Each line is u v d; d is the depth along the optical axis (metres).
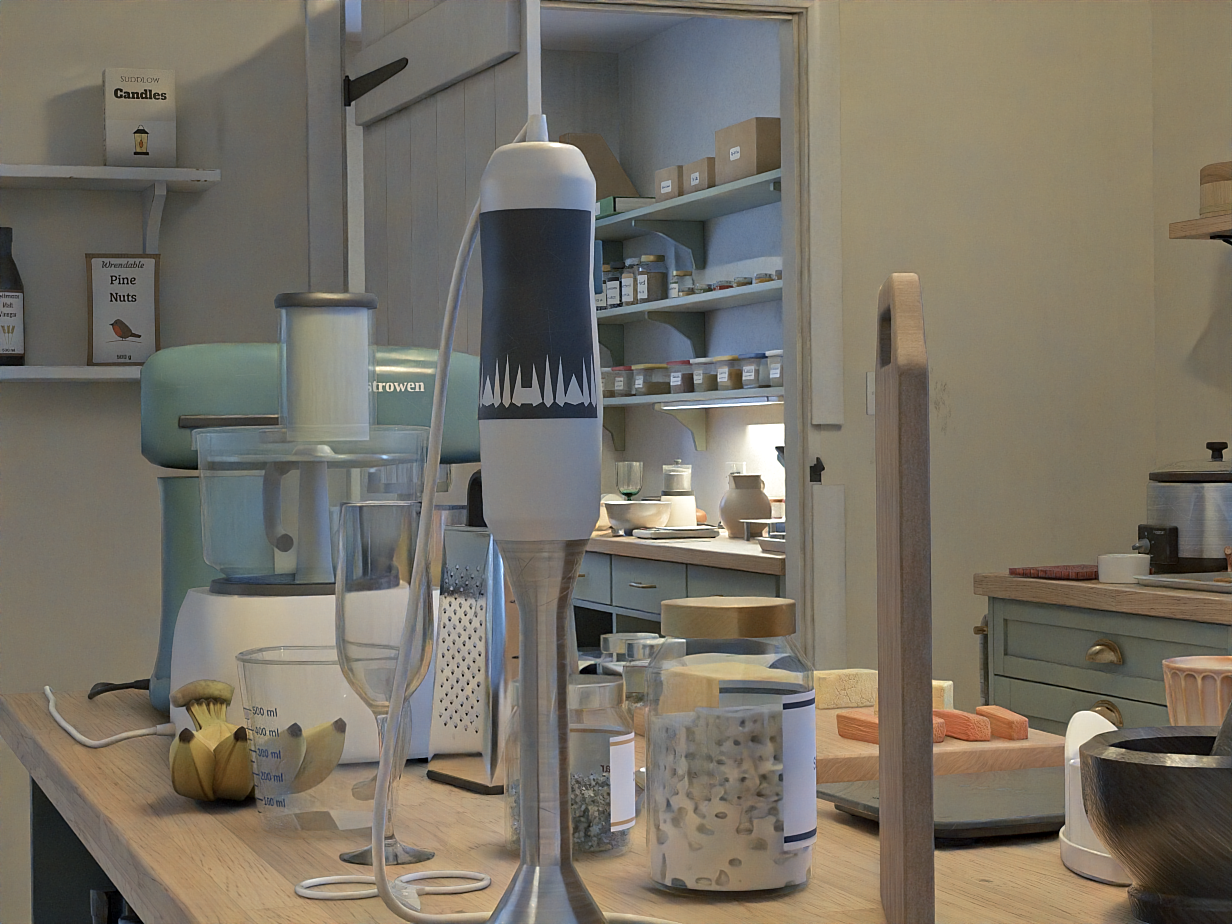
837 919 1.238
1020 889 1.314
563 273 1.109
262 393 2.202
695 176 6.784
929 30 4.754
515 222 1.106
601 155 7.774
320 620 1.815
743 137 6.388
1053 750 1.765
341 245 4.348
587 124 8.016
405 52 3.998
